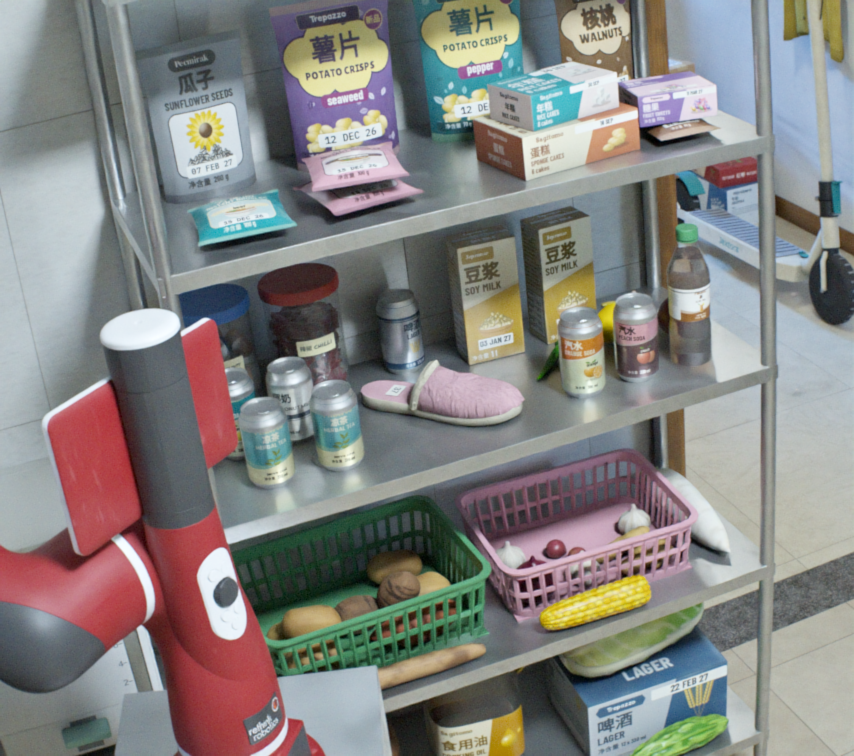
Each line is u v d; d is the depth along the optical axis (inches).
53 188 77.99
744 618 115.07
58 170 77.72
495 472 96.41
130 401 54.66
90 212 79.34
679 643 96.42
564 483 98.96
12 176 76.82
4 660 54.12
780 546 123.86
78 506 54.41
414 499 91.52
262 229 68.87
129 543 58.23
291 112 77.38
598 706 91.64
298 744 63.97
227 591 58.72
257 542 91.50
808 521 126.87
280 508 73.76
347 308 87.72
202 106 74.70
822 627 112.45
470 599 83.26
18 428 82.44
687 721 93.53
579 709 93.38
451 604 85.05
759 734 94.16
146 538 58.81
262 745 61.53
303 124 77.20
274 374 78.13
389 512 91.24
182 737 61.45
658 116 75.90
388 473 75.88
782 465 136.32
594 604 84.25
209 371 59.65
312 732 67.96
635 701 92.57
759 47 73.89
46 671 54.43
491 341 86.42
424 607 83.97
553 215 86.65
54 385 82.34
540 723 98.16
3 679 54.83
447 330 90.93
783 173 192.72
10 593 54.57
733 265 182.46
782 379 152.48
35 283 79.62
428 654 81.88
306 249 68.47
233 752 60.92
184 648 59.82
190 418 56.01
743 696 106.06
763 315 80.83
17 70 74.72
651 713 93.52
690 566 88.88
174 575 58.02
